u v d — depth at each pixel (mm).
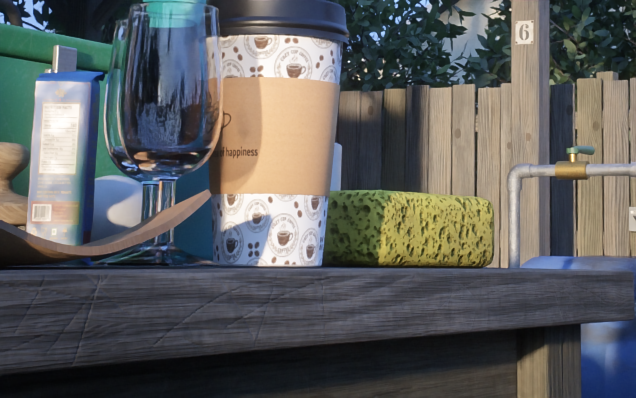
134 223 1089
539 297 1041
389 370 956
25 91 1122
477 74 9588
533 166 2681
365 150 8343
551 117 7870
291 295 764
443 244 1038
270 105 867
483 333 1080
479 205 1078
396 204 1002
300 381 864
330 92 888
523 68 7184
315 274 785
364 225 990
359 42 11226
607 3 11051
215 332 705
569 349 1159
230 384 803
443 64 12692
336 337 800
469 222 1064
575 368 1167
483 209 1080
